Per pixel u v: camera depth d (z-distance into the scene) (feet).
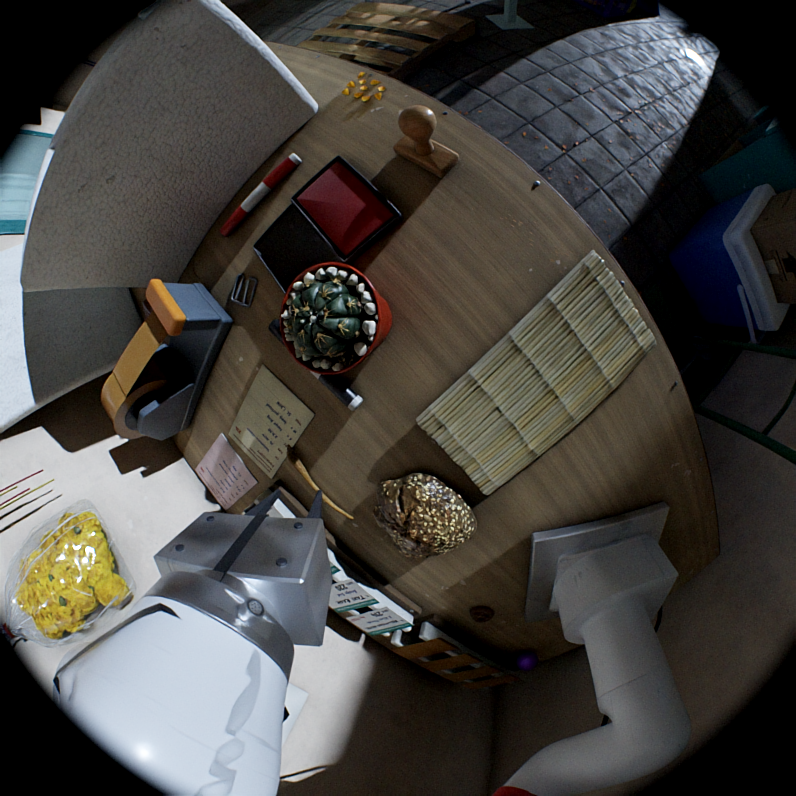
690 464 0.731
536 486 0.891
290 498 1.092
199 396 1.110
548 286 0.738
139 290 1.093
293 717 0.630
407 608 1.125
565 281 0.696
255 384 1.018
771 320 1.071
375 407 0.941
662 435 0.745
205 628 0.187
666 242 2.260
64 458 0.617
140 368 0.731
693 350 2.413
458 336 0.832
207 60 0.234
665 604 1.124
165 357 1.013
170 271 0.908
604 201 2.369
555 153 2.336
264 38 2.134
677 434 0.727
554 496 0.885
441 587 1.092
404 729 0.856
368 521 1.068
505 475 0.863
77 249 0.405
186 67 0.212
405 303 0.841
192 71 0.239
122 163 0.336
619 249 2.493
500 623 1.099
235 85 0.384
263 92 0.474
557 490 0.878
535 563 0.903
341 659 1.098
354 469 1.018
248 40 0.244
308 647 1.040
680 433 0.723
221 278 0.954
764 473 0.962
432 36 1.728
